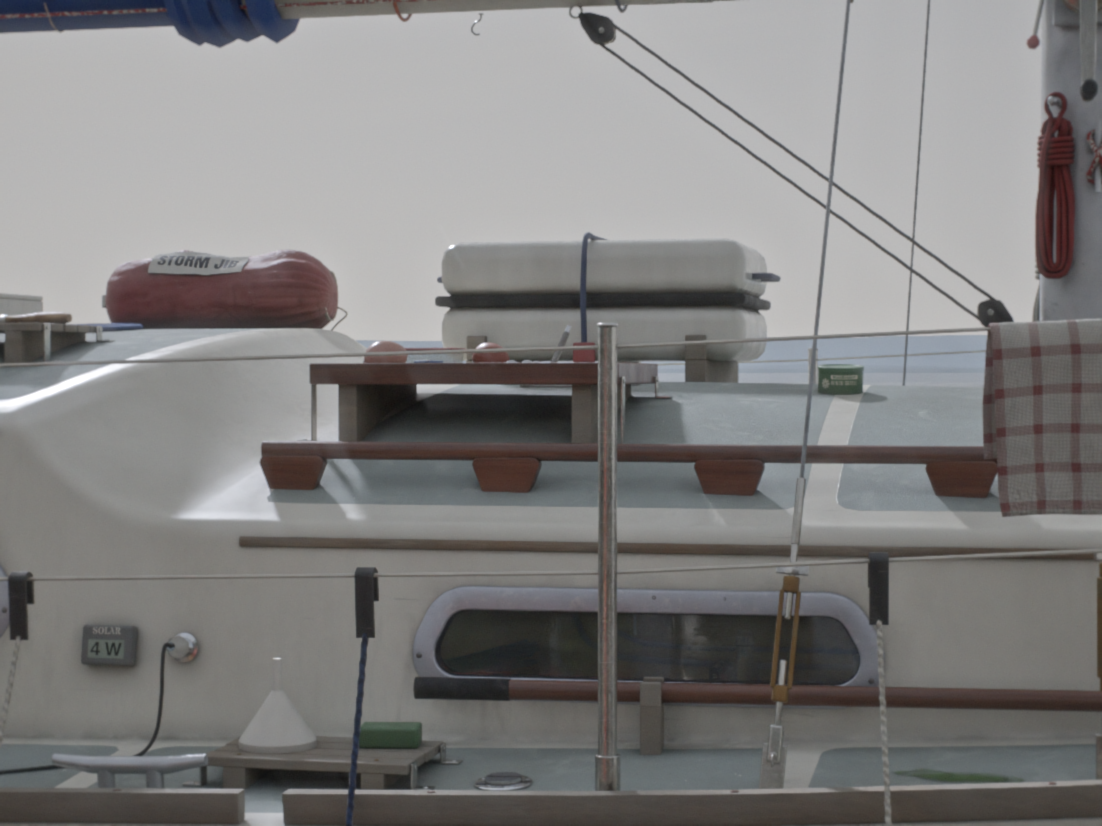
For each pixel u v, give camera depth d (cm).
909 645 296.9
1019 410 259.2
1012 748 286.8
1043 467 259.6
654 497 314.6
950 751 286.7
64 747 310.9
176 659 315.1
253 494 325.9
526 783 277.6
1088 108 370.5
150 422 340.8
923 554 297.7
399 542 311.0
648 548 303.8
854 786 270.6
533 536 308.1
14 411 329.0
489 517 312.8
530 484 319.1
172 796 266.2
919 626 297.0
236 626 314.6
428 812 260.4
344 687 310.2
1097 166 367.2
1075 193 371.5
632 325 401.9
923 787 254.1
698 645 302.4
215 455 338.2
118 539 320.4
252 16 402.1
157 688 315.7
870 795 253.2
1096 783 252.0
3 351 370.8
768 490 314.3
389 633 310.1
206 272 428.3
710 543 303.1
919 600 297.5
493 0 397.0
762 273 409.4
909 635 297.0
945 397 358.2
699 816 255.2
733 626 301.9
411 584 310.5
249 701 312.6
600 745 262.5
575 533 307.1
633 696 294.1
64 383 342.4
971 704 287.9
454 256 410.0
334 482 327.8
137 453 333.5
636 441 336.0
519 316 407.3
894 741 294.1
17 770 296.0
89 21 416.3
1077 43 370.7
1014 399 259.2
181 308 427.8
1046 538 296.6
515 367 333.0
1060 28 372.2
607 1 393.4
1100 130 367.0
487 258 408.3
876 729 295.9
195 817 265.7
